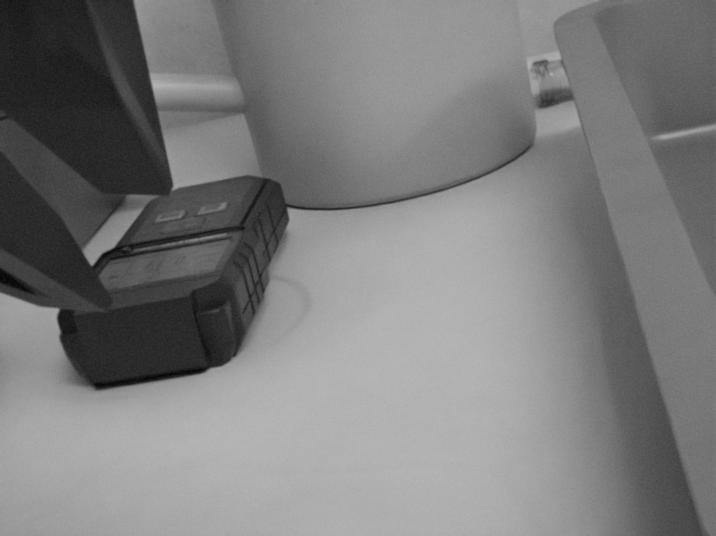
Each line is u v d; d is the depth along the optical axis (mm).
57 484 391
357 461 364
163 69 778
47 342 498
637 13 520
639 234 302
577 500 323
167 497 369
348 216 554
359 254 510
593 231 479
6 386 468
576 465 337
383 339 434
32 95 165
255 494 360
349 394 403
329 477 359
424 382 399
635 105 528
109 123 163
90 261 575
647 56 524
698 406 227
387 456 363
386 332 438
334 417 391
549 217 501
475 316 434
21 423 436
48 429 427
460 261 481
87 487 385
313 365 427
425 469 352
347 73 537
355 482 354
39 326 515
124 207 639
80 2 150
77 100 162
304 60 540
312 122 550
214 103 575
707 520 196
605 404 363
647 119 530
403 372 408
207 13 765
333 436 380
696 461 211
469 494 336
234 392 422
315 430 386
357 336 440
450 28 538
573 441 349
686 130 530
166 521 357
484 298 446
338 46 534
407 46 534
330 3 528
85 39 154
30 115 168
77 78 159
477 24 545
